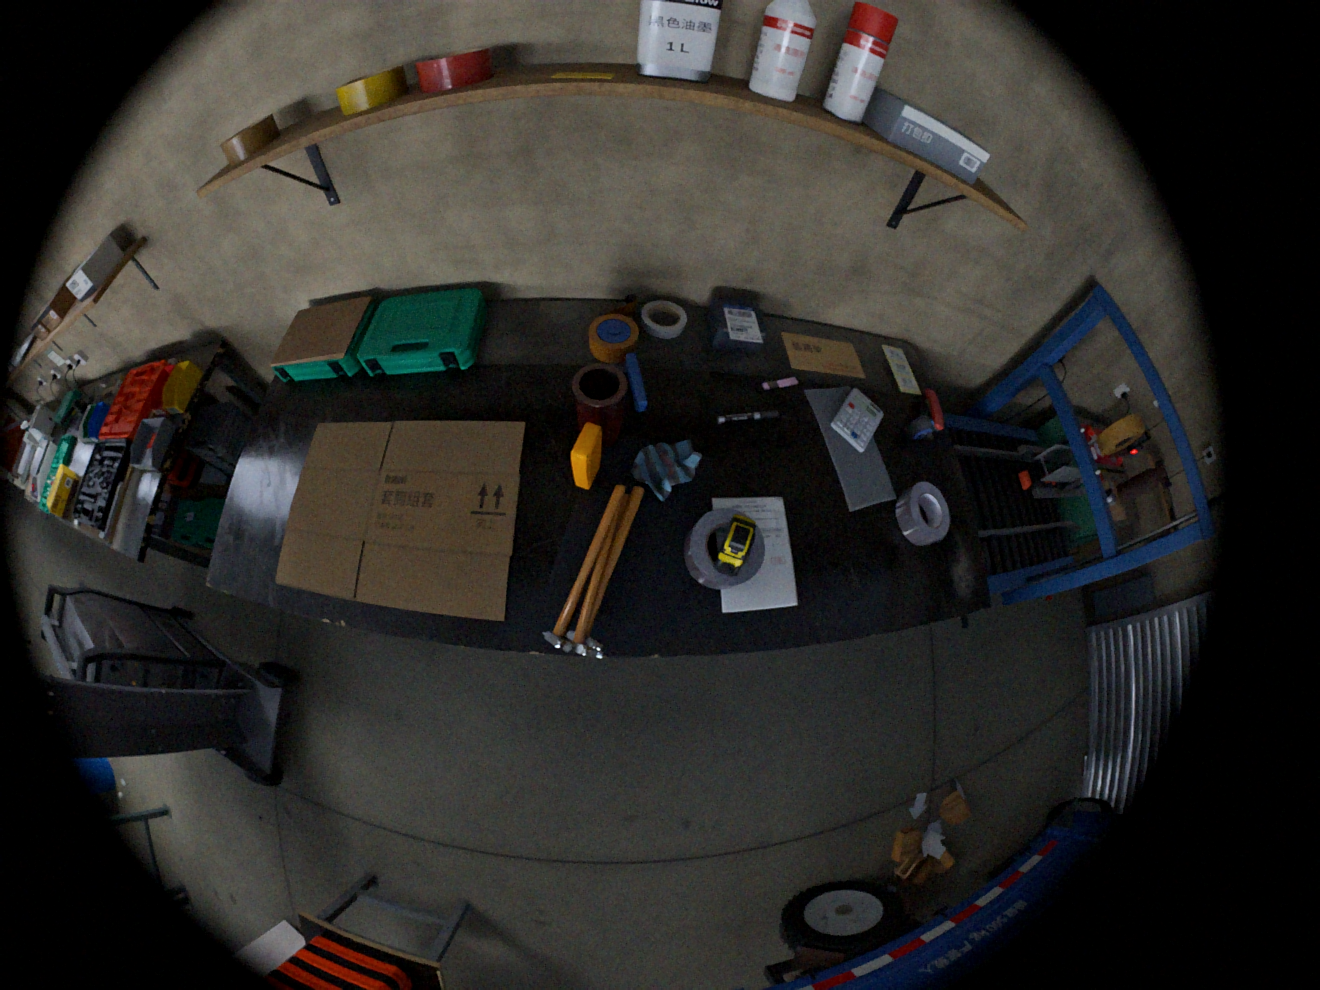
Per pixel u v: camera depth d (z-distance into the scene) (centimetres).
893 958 30.0
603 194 65.1
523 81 32.3
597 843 98.2
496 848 94.5
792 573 64.7
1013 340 82.0
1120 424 46.8
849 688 123.4
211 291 69.3
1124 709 67.3
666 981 65.0
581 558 64.6
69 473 55.2
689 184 62.2
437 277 82.8
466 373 80.2
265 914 51.3
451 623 58.9
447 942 56.3
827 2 24.4
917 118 29.2
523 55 38.4
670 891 88.6
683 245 76.1
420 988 35.6
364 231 67.1
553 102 47.0
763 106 32.3
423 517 65.6
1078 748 86.9
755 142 52.1
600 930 79.3
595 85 31.7
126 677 48.5
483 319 85.5
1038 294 62.8
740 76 40.7
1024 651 122.9
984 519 91.4
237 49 18.9
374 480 68.1
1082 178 27.6
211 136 31.8
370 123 31.8
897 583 63.9
